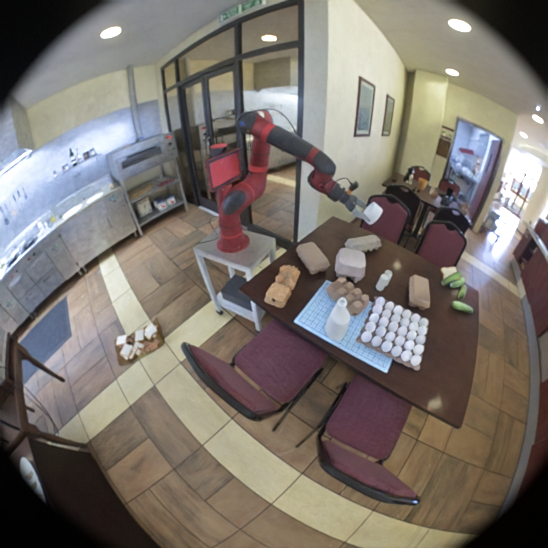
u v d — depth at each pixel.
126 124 2.037
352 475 0.349
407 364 0.678
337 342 0.796
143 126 2.287
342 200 0.887
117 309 1.761
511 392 0.912
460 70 1.011
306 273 1.077
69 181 1.747
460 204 1.909
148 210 2.800
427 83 1.796
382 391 0.864
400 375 0.671
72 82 0.815
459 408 0.513
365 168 2.278
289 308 0.923
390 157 3.086
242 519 0.622
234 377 0.718
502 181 4.258
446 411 0.522
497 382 1.051
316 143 1.387
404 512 0.532
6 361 0.397
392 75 1.640
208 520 0.582
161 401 1.188
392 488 0.294
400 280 1.037
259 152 0.938
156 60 1.549
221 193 0.986
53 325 1.477
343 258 0.993
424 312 0.878
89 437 0.802
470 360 0.654
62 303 1.733
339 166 1.715
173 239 2.616
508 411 0.794
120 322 1.653
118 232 2.351
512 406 0.806
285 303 0.940
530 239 1.677
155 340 1.524
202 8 0.600
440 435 0.908
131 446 0.877
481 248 2.596
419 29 0.605
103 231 2.140
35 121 0.735
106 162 2.132
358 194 2.485
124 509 0.433
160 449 0.920
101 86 1.287
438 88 1.729
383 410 0.791
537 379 0.765
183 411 1.159
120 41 0.627
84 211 1.776
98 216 1.985
